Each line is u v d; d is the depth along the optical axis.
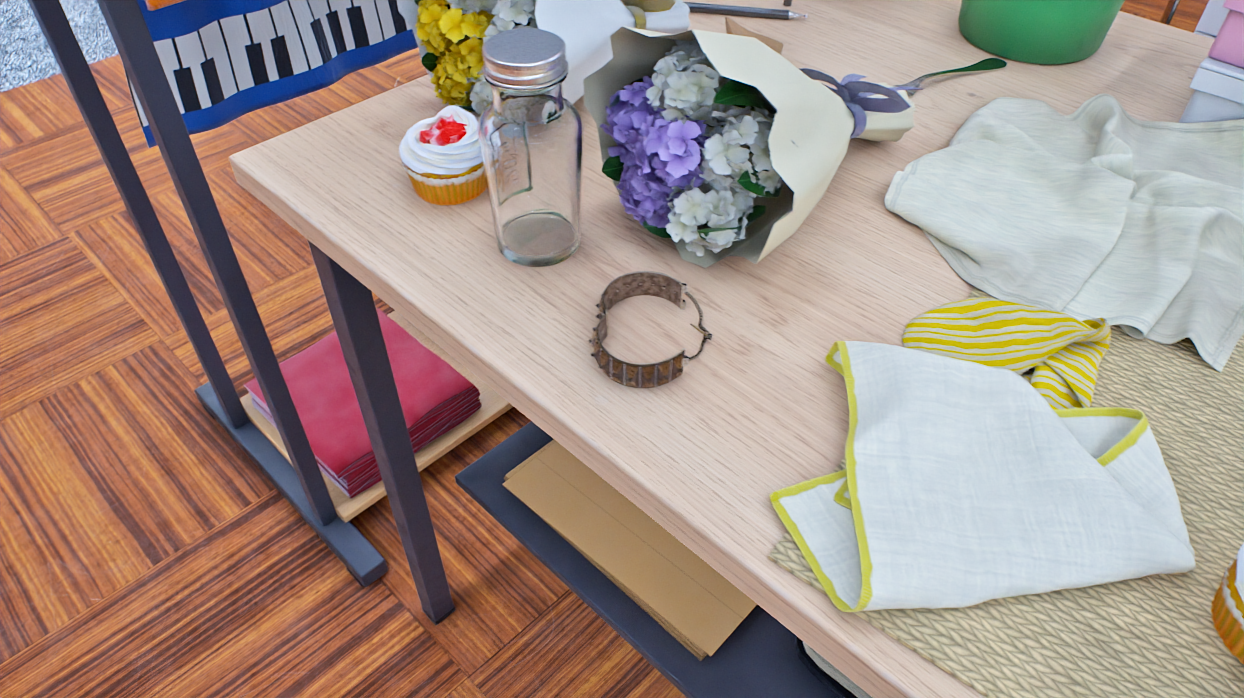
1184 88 0.762
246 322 0.966
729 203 0.526
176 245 1.769
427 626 1.168
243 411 1.362
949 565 0.396
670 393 0.499
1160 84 0.768
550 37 0.509
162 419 1.432
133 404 1.456
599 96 0.589
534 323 0.541
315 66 1.127
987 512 0.420
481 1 0.632
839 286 0.568
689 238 0.541
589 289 0.565
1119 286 0.557
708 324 0.541
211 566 1.233
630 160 0.568
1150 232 0.586
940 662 0.380
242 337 0.982
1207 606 0.399
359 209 0.629
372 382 0.841
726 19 0.730
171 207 1.865
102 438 1.403
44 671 1.122
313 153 0.683
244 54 1.070
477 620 1.174
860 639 0.391
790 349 0.525
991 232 0.601
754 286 0.567
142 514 1.297
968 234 0.587
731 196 0.524
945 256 0.588
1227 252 0.584
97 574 1.224
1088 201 0.600
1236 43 0.653
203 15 1.014
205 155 2.015
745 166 0.496
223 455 1.378
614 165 0.595
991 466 0.440
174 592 1.204
